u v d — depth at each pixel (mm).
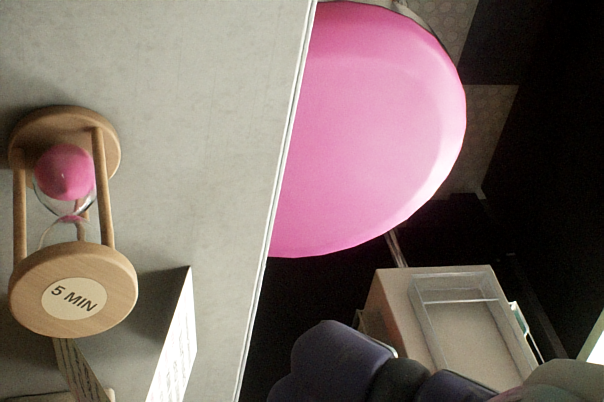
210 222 702
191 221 697
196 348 793
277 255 1137
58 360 761
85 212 621
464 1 1751
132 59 594
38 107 604
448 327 1503
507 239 1975
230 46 603
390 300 1524
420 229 2127
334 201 1083
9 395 784
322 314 1907
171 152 650
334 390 173
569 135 1743
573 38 1725
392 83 987
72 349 690
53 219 668
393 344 1501
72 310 543
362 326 1523
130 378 802
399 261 1721
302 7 595
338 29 939
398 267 1715
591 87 1674
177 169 661
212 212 695
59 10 562
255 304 778
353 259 2024
